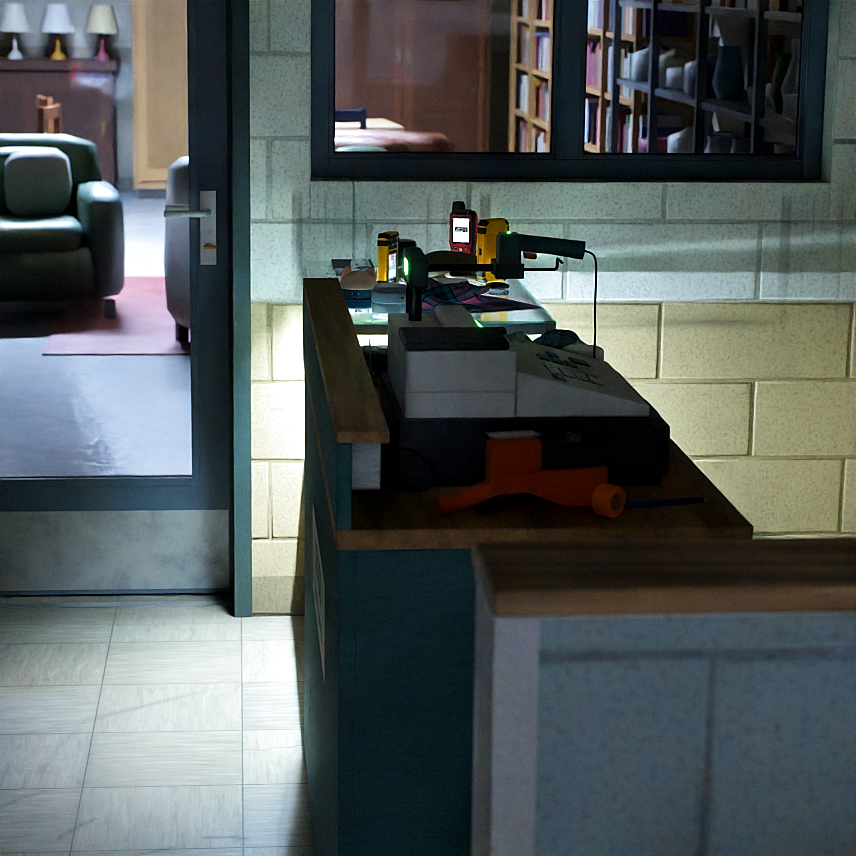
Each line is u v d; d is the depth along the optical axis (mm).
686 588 1980
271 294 5529
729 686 2017
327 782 3485
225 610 5752
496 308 4739
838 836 2058
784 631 2012
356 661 3081
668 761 2028
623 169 5635
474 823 2163
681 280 5614
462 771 3129
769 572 2033
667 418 5686
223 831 4273
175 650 5408
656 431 3297
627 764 2025
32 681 5160
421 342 3258
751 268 5623
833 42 5559
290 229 5499
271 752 4709
